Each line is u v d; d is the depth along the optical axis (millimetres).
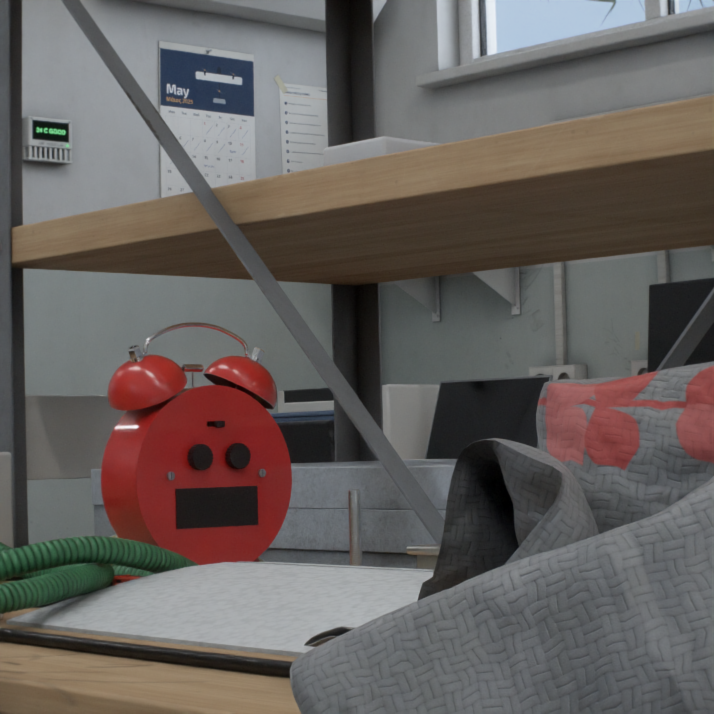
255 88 4729
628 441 549
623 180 1166
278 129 4776
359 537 1110
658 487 545
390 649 479
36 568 922
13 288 1624
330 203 1285
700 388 546
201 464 1130
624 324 4372
